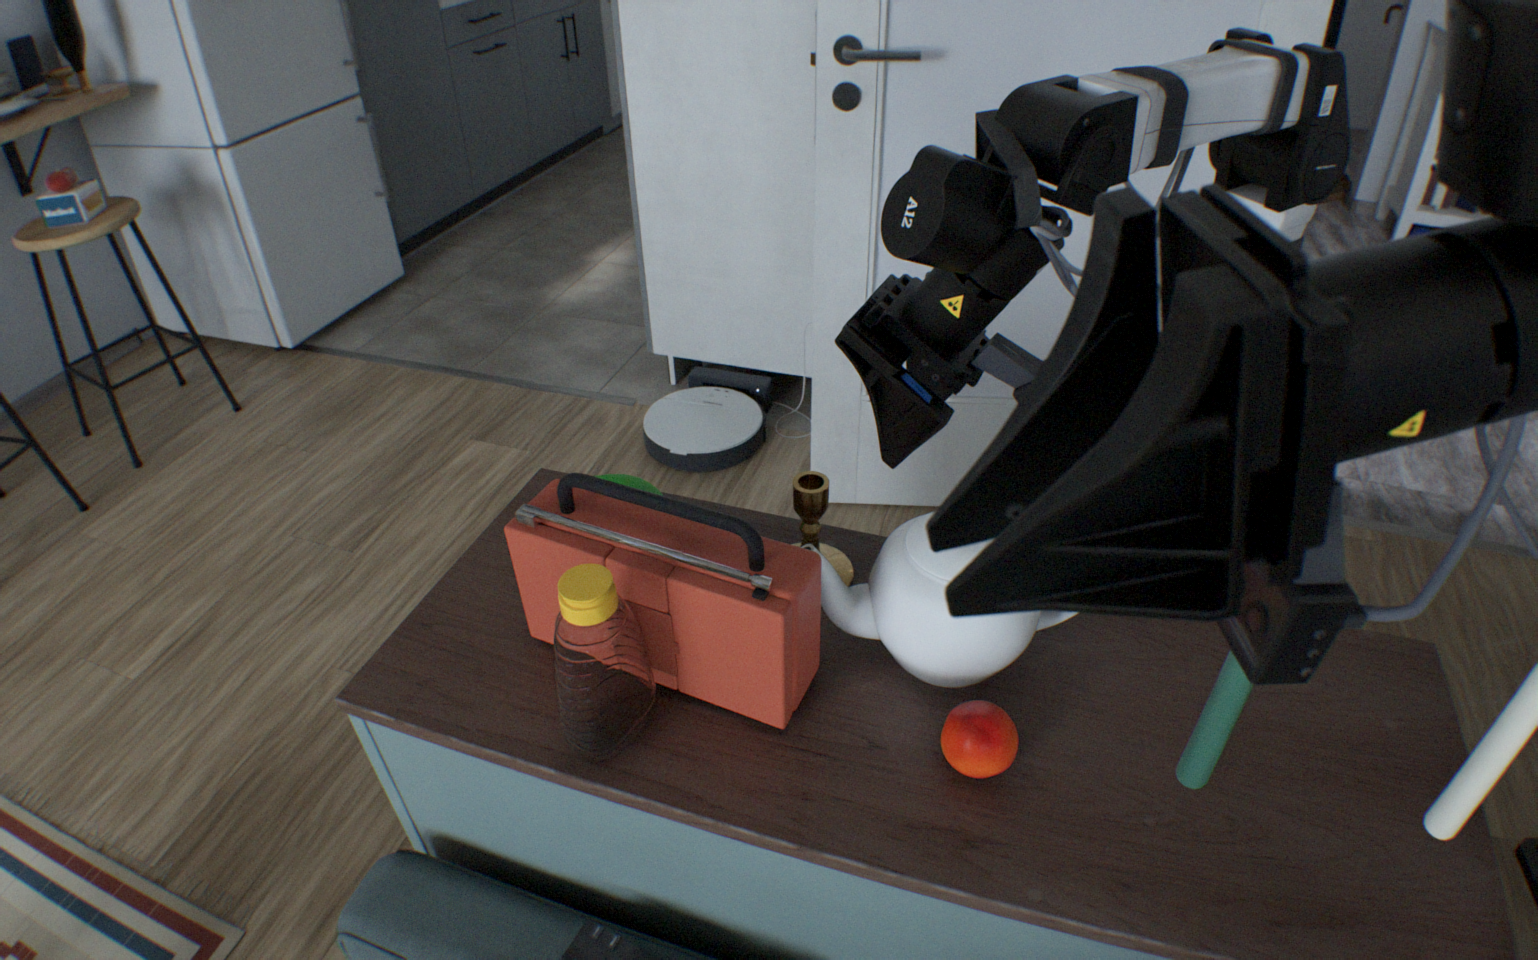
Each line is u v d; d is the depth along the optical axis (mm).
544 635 765
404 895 749
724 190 2213
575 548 679
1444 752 648
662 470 2272
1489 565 1889
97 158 2608
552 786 691
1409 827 598
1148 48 1498
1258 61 592
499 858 809
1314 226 3588
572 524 678
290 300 2748
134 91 2400
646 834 685
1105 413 265
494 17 3608
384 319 3036
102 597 1919
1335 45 4494
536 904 749
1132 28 1482
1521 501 2071
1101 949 576
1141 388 219
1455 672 1645
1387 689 703
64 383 2711
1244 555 251
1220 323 186
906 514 2103
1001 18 1496
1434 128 3150
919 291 631
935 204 530
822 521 2090
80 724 1621
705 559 662
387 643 781
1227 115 598
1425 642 743
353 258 2980
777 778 661
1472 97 193
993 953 622
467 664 759
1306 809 618
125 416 2567
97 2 2260
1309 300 190
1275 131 621
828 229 1733
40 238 2037
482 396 2595
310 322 2847
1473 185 204
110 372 2802
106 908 1308
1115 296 243
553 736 696
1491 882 555
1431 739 659
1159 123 566
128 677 1724
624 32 2065
